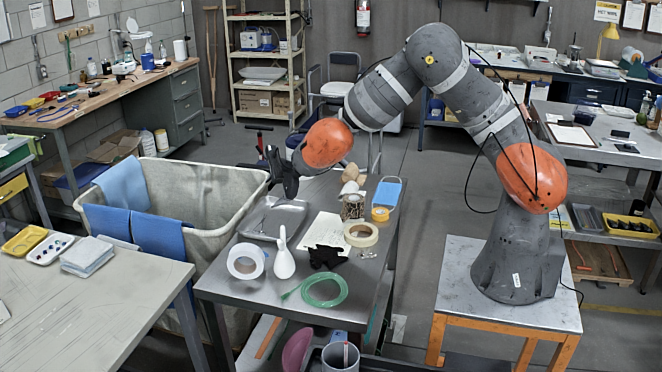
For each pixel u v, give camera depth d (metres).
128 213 1.591
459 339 2.100
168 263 1.320
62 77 3.213
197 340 1.433
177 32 4.682
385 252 1.365
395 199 1.654
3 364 0.919
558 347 1.130
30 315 1.085
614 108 2.486
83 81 3.359
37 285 1.201
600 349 1.957
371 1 4.317
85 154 3.606
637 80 3.338
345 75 4.780
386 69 1.078
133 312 1.125
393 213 1.568
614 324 2.096
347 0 4.378
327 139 1.167
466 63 0.951
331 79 4.847
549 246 1.152
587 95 3.445
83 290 1.194
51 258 1.287
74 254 1.282
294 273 1.281
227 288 1.222
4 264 1.284
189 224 1.579
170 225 1.530
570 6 3.776
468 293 1.214
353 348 0.946
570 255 2.577
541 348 2.007
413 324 2.206
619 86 3.316
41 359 0.951
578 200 2.521
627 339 1.991
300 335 1.619
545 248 1.130
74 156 3.478
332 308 1.150
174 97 3.716
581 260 2.526
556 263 1.140
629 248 2.688
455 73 0.944
